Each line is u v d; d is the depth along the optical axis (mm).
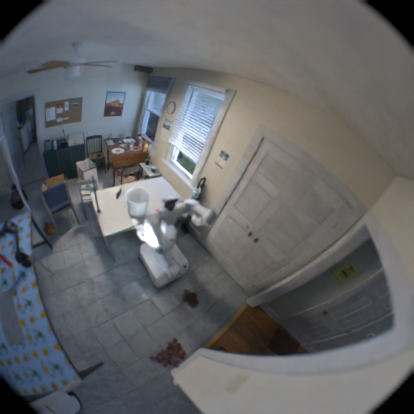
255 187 1673
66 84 1312
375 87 159
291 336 1739
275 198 1533
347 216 996
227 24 304
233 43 497
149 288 1815
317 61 298
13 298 376
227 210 2065
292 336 1740
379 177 683
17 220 817
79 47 447
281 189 1465
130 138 3203
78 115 1991
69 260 1541
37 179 2072
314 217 1277
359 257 945
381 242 465
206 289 2095
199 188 2188
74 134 2147
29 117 2114
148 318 1506
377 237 530
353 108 442
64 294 1191
